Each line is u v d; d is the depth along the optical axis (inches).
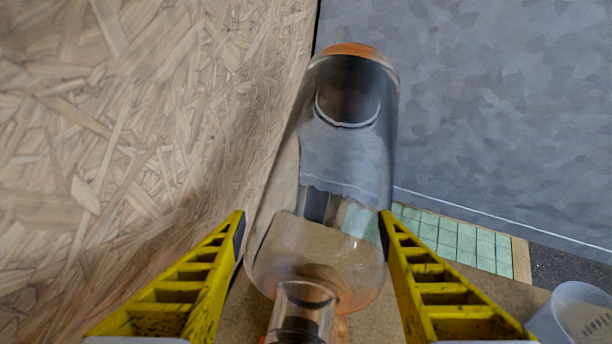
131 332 4.96
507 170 19.27
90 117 5.40
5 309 4.87
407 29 16.05
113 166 6.24
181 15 6.86
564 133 17.00
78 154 5.39
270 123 14.95
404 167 21.21
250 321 14.75
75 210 5.66
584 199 19.01
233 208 13.48
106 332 4.56
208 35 8.05
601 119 16.05
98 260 6.58
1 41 3.83
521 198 20.18
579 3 13.49
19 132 4.35
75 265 6.02
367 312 15.45
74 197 5.56
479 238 47.89
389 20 16.03
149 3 5.91
